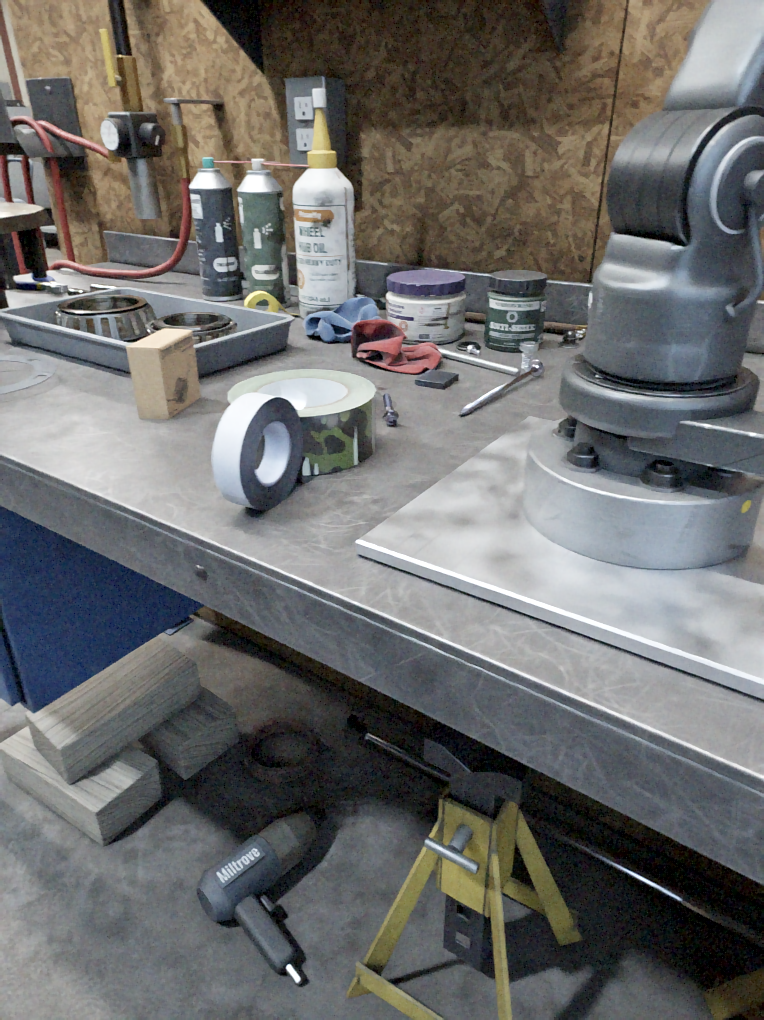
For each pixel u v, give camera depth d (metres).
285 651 1.731
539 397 0.743
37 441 0.651
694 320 0.391
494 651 0.384
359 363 0.858
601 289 0.418
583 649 0.385
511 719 0.384
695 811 0.337
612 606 0.398
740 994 0.982
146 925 1.183
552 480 0.447
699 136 0.359
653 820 0.354
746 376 0.430
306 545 0.484
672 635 0.375
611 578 0.423
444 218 1.057
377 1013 1.063
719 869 1.215
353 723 1.509
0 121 1.388
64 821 1.361
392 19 0.993
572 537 0.446
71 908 1.211
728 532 0.426
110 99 1.369
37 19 1.403
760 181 0.359
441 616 0.412
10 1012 1.076
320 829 1.334
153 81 1.289
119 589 1.045
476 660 0.383
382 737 1.530
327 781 1.430
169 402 0.695
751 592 0.409
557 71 0.896
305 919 1.186
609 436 0.439
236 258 1.159
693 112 0.376
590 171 0.916
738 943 1.150
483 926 1.011
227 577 0.494
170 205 1.383
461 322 0.936
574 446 0.459
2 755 1.413
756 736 0.330
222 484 0.497
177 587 0.539
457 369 0.832
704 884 1.236
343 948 1.144
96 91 1.383
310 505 0.535
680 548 0.423
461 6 0.934
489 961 1.125
